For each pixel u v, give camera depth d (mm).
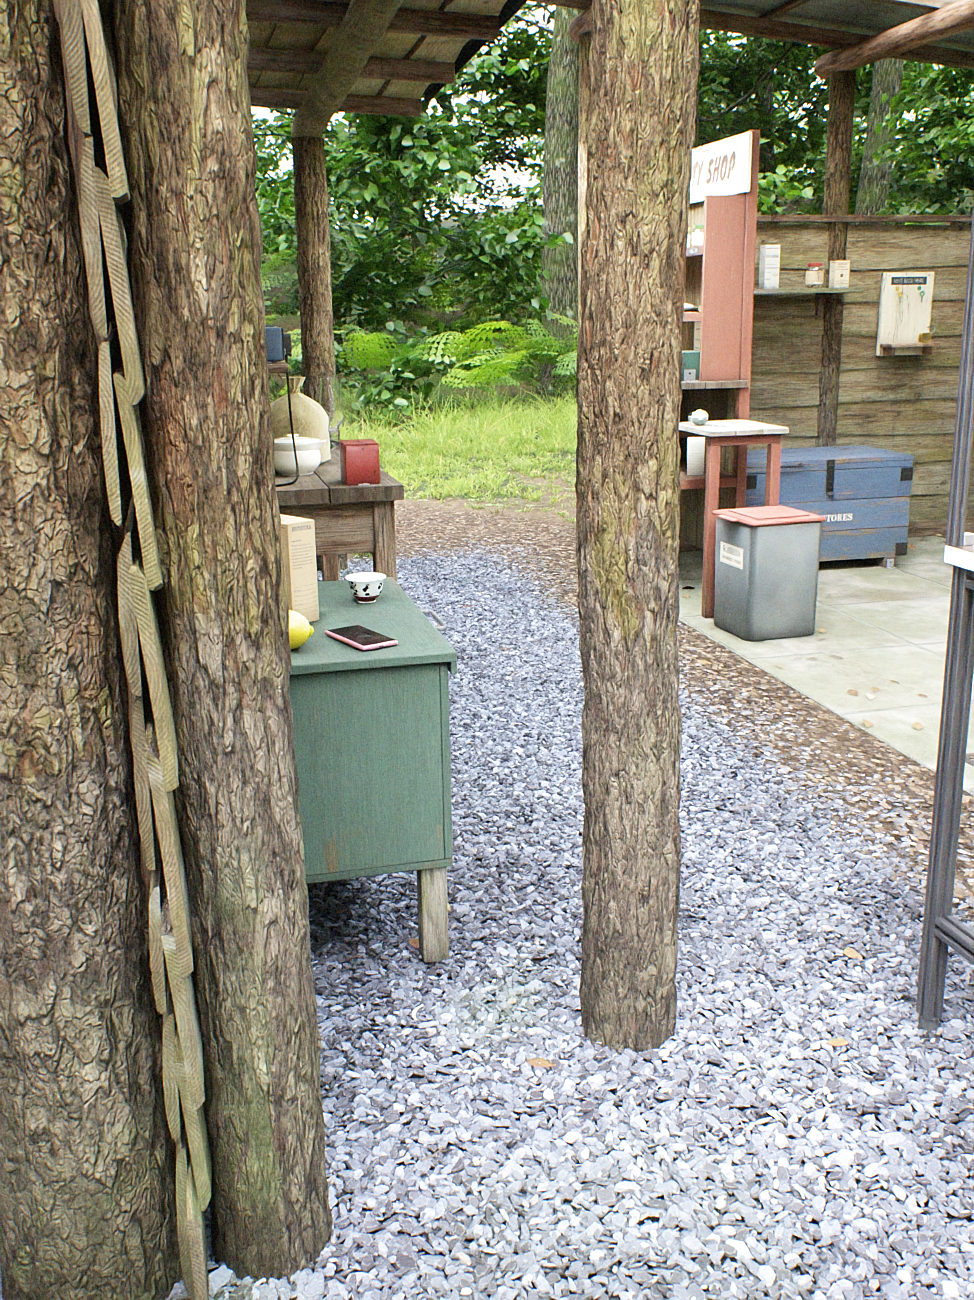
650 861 2011
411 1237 1702
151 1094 1525
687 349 5672
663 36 1685
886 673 4165
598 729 1981
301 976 1556
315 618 2445
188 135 1257
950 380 6427
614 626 1912
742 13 5829
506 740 3619
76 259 1289
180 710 1433
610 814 1998
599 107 1746
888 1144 1850
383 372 13925
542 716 3817
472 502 7980
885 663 4280
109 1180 1491
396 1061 2078
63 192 1257
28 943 1384
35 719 1320
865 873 2729
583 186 5722
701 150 5252
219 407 1330
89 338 1324
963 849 2831
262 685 1434
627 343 1794
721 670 4243
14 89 1192
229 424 1339
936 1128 1885
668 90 1704
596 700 1970
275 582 1423
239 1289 1591
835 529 5700
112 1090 1477
